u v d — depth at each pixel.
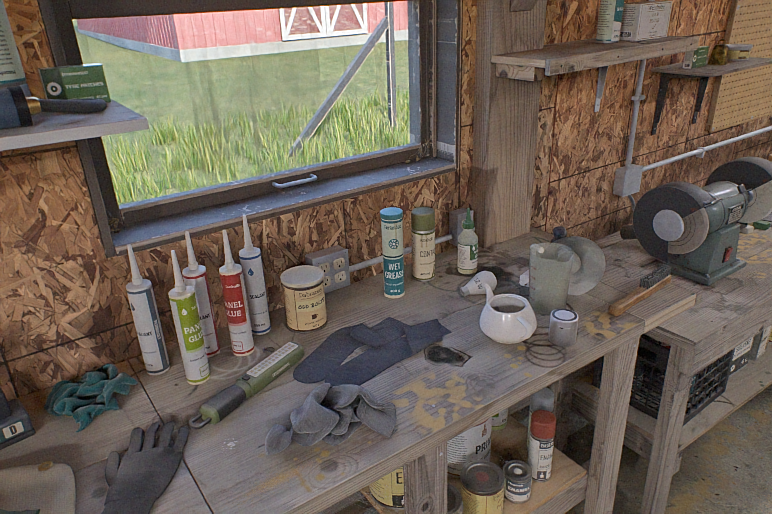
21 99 0.876
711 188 1.926
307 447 1.088
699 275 1.960
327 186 1.593
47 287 1.229
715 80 2.426
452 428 1.139
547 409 1.683
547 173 2.018
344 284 1.609
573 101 1.975
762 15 2.415
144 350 1.286
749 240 2.249
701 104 2.391
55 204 1.187
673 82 2.265
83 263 1.253
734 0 2.292
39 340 1.254
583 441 2.421
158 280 1.357
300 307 1.412
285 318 1.513
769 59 2.202
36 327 1.242
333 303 1.575
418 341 1.368
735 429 2.457
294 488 1.001
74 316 1.278
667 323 1.743
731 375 2.285
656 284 1.555
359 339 1.390
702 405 2.101
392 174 1.671
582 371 2.422
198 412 1.190
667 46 1.721
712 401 2.153
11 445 1.129
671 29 2.150
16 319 1.215
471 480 1.519
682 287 1.583
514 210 1.891
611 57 1.596
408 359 1.328
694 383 1.996
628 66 2.080
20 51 1.076
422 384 1.243
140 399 1.236
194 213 1.439
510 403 1.225
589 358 1.348
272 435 1.071
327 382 1.258
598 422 1.611
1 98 0.866
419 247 1.627
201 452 1.088
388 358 1.330
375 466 1.045
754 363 2.357
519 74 1.587
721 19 2.307
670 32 2.152
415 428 1.122
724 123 2.528
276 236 1.495
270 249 1.497
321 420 1.060
